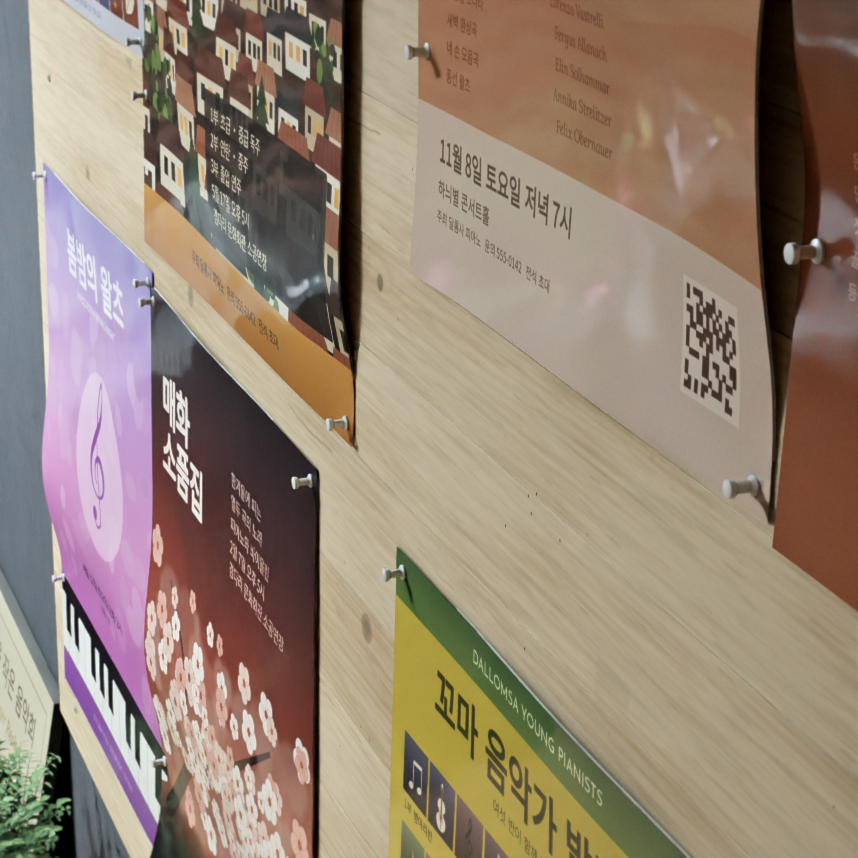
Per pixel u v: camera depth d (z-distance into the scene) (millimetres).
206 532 1676
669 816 957
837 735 812
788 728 847
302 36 1304
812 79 761
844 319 772
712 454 878
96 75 1883
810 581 818
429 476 1200
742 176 802
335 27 1241
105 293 1936
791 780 849
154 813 1971
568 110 971
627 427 954
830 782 820
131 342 1854
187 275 1652
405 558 1248
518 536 1087
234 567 1605
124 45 1772
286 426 1452
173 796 1898
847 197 761
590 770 1024
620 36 896
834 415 785
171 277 1707
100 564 2045
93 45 1882
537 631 1077
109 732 2138
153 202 1727
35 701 2594
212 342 1610
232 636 1618
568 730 1053
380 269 1239
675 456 908
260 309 1460
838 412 782
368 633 1333
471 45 1072
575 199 975
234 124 1469
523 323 1045
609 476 977
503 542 1107
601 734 1017
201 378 1644
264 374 1488
